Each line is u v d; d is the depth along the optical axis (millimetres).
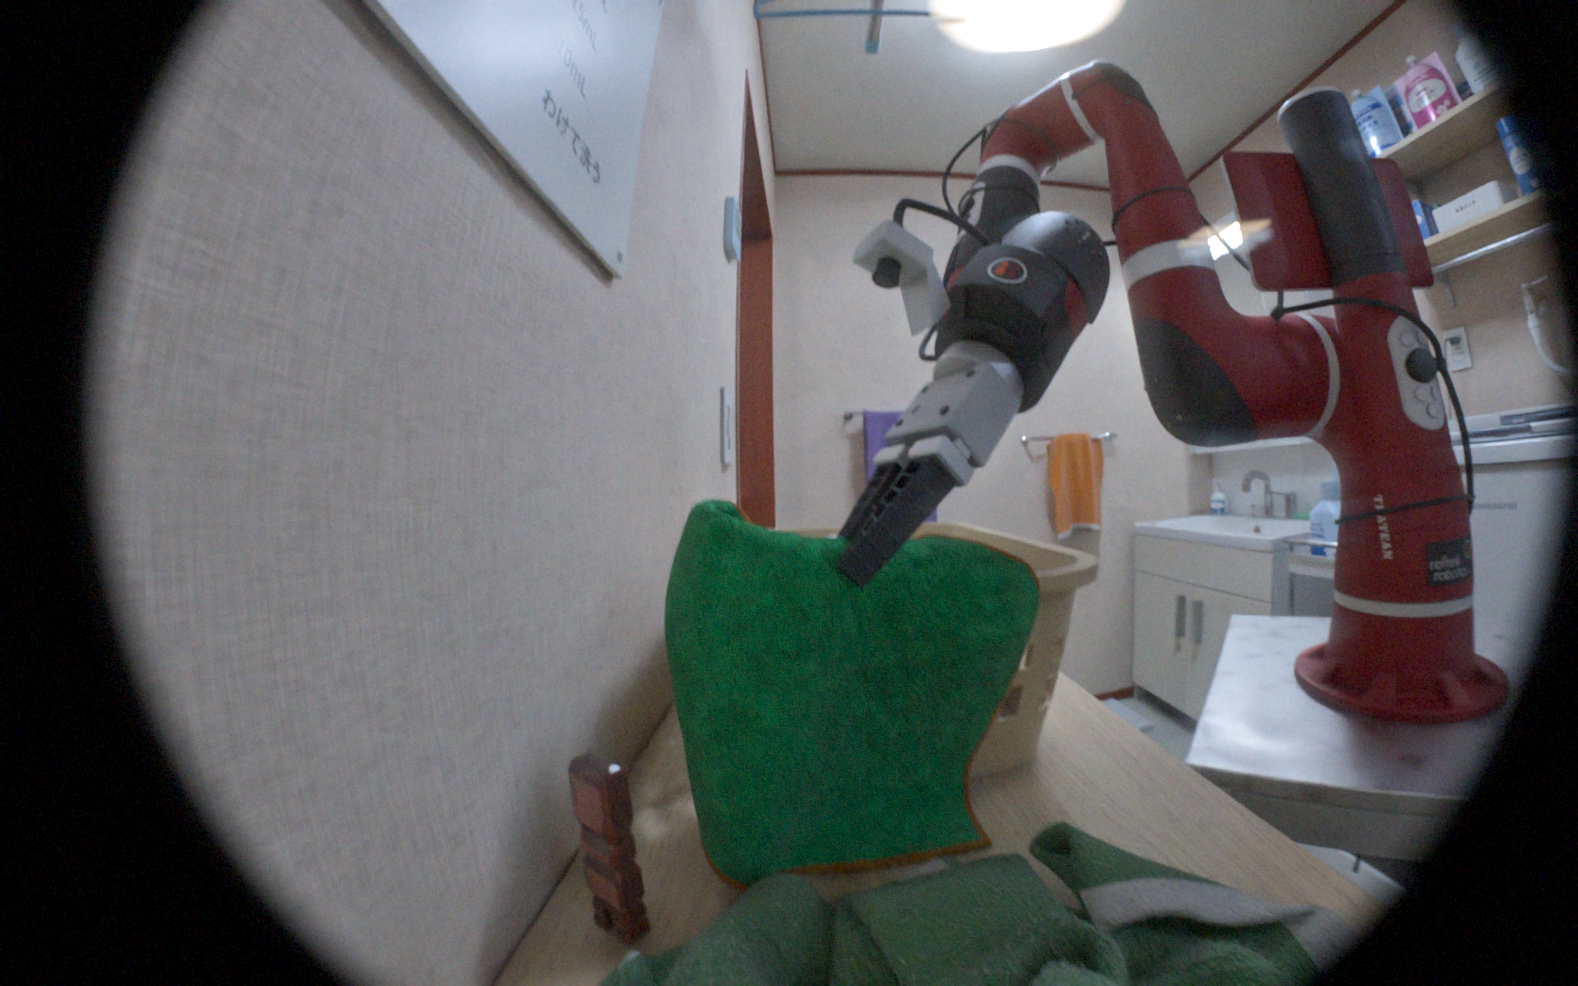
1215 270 432
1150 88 1438
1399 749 202
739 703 210
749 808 193
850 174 2082
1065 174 2057
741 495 1774
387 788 105
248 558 78
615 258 324
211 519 69
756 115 1300
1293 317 396
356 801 92
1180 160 1837
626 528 357
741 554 237
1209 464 1966
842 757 239
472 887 126
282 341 91
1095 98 507
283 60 76
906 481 259
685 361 559
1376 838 168
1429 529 258
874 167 2070
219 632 66
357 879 82
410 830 108
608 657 300
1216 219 1826
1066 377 1995
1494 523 482
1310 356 365
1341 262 343
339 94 98
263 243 82
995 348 284
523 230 217
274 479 88
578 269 283
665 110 445
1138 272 467
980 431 259
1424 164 807
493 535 191
